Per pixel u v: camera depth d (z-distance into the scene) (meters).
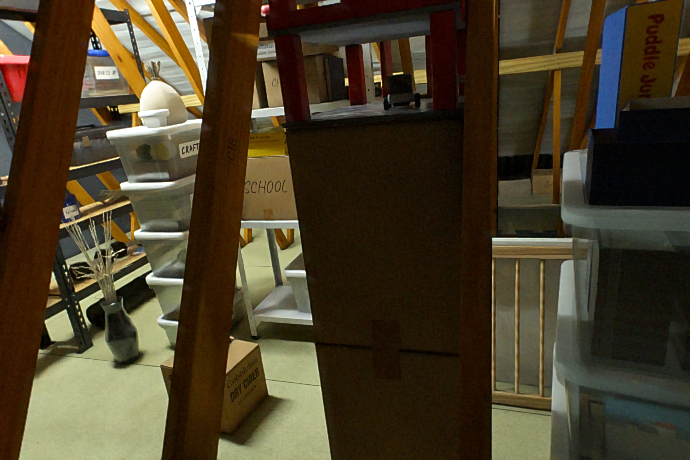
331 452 0.899
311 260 0.757
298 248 3.552
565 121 4.022
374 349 0.783
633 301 0.864
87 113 4.081
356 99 0.995
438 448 0.813
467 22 0.588
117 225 4.397
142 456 1.635
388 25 0.680
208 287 0.662
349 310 0.769
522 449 1.490
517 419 1.615
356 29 0.686
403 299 0.731
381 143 0.656
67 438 1.769
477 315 0.522
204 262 0.654
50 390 2.084
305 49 1.671
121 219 4.443
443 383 0.764
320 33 0.687
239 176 0.740
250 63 0.772
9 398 0.787
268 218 2.072
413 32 0.837
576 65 2.964
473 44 0.580
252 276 3.108
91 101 2.418
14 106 2.043
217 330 0.684
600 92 1.106
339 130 0.668
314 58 1.788
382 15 0.607
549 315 1.674
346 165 0.683
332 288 0.764
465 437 0.504
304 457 1.549
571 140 2.323
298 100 0.682
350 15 0.619
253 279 3.056
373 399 0.822
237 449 1.616
